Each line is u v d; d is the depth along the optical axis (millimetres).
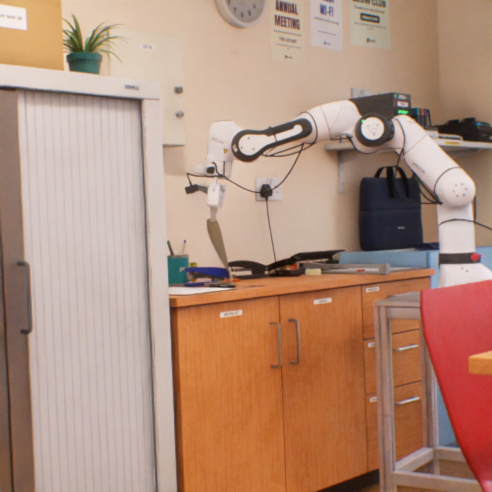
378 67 4053
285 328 2862
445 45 4377
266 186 3477
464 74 4316
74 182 2311
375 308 2914
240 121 3422
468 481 2784
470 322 1775
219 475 2651
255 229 3478
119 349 2413
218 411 2650
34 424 2224
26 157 2211
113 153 2400
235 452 2699
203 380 2607
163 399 2492
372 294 3191
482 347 1782
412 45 4247
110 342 2392
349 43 3903
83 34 2909
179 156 3201
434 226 4375
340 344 3061
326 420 3006
